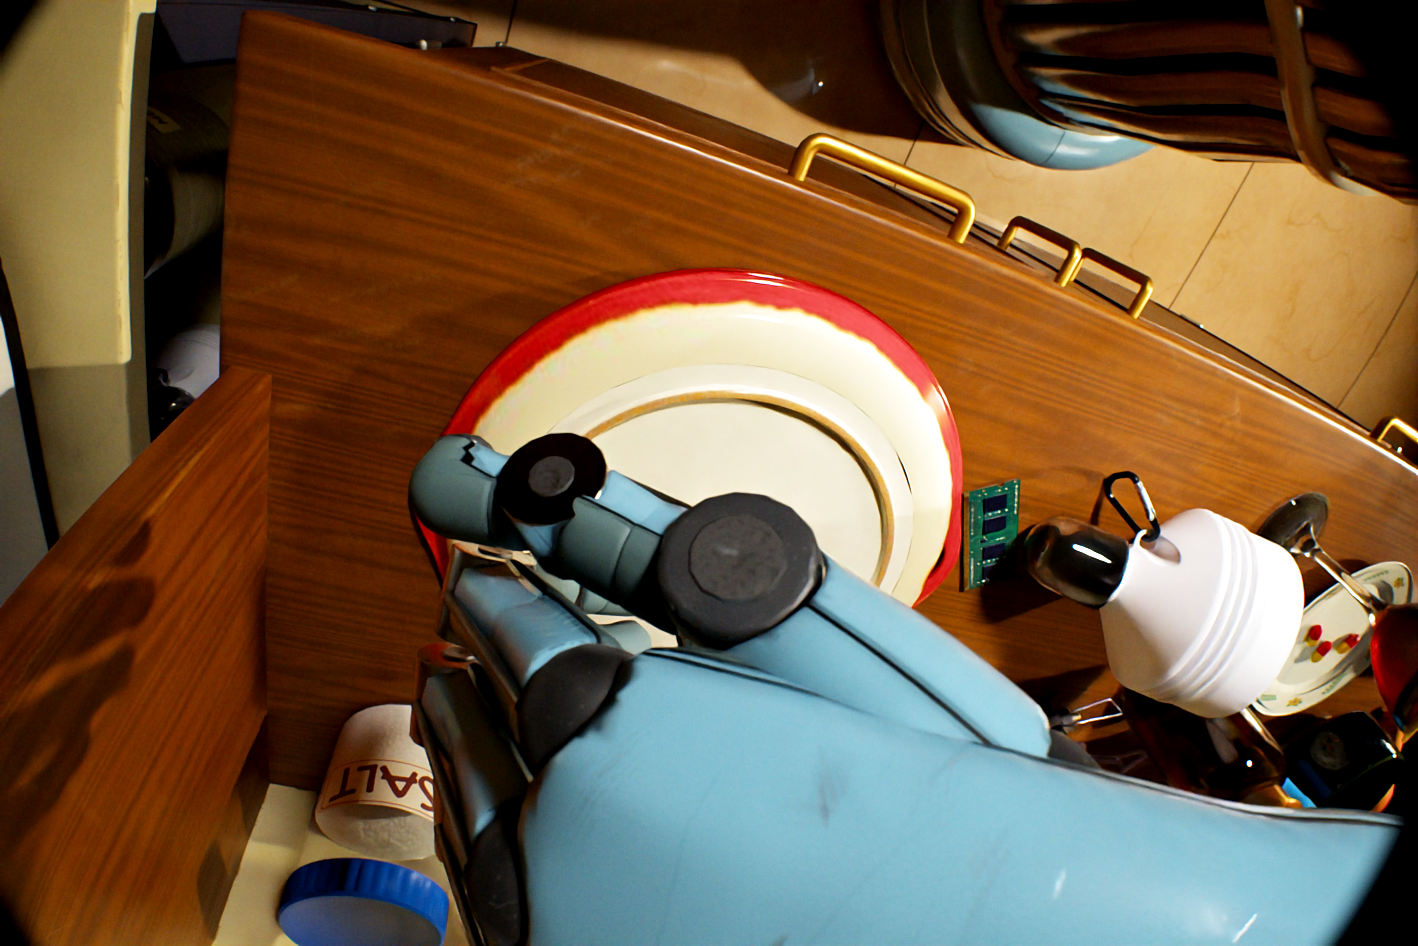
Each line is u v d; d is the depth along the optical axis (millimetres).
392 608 355
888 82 977
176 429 233
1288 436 351
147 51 229
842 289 286
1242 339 1259
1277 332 1257
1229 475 361
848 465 307
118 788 204
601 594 108
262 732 385
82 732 176
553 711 80
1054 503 359
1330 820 59
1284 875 54
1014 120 797
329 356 281
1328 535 398
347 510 321
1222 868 56
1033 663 428
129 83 225
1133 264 1160
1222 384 328
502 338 284
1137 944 54
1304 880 53
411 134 240
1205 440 346
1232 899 54
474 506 113
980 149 951
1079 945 55
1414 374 1346
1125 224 1119
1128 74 567
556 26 903
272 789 422
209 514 246
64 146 228
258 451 286
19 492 274
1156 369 320
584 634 95
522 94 237
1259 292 1207
